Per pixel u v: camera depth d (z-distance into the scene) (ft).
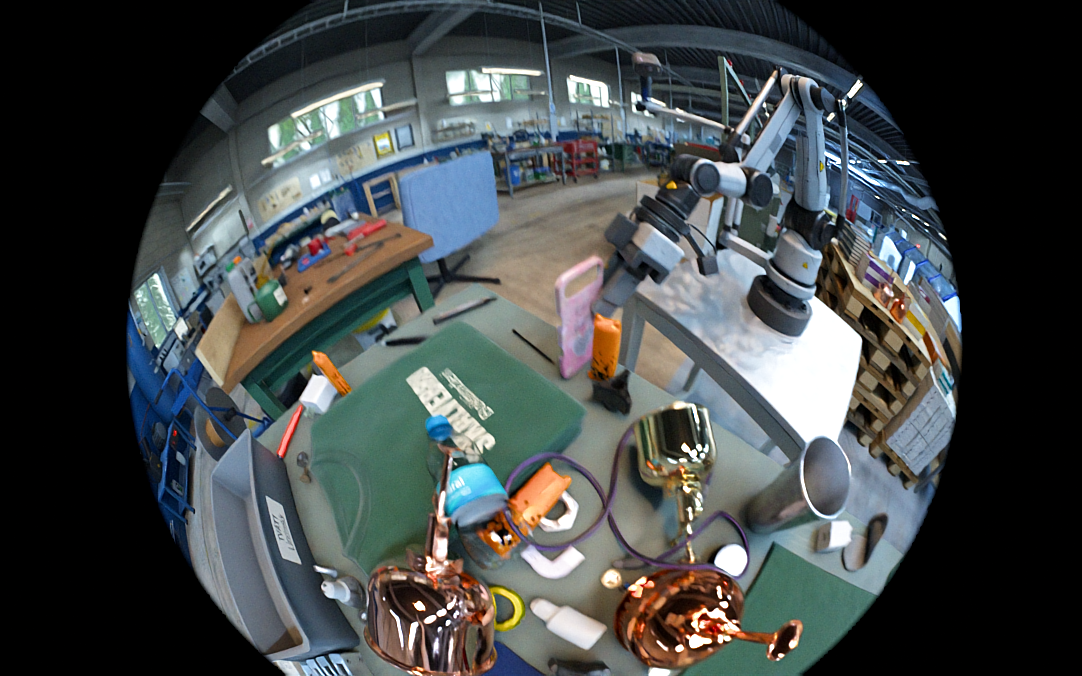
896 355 1.467
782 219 4.825
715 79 16.374
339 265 1.994
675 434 0.739
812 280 1.022
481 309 1.750
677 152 5.612
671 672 0.295
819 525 0.511
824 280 3.673
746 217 4.634
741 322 1.354
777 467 0.794
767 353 1.160
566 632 0.453
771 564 0.493
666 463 0.707
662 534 0.736
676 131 41.518
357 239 2.545
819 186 0.668
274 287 1.429
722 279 1.699
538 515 0.746
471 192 5.077
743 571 0.489
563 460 0.933
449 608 0.366
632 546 0.725
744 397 1.110
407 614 0.314
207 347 0.850
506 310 1.716
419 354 1.300
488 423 1.010
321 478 0.826
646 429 0.830
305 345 1.789
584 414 0.991
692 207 0.824
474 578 0.514
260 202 9.134
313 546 0.646
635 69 1.137
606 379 1.097
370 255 1.982
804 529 0.539
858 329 2.122
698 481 0.687
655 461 0.735
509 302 1.777
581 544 0.756
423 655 0.249
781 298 1.226
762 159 0.733
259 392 1.394
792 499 0.447
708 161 0.692
